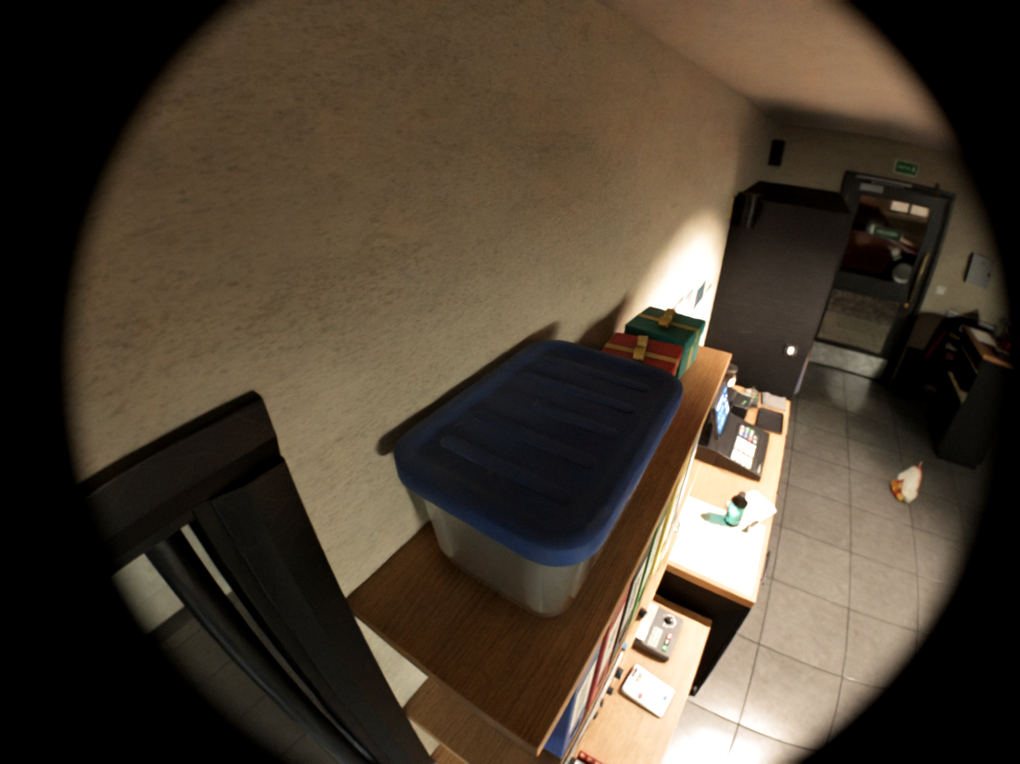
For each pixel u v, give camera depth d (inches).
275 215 11.42
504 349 24.20
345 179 12.99
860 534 102.25
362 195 13.71
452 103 15.78
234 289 11.02
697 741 64.39
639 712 45.87
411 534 21.37
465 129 16.80
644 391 21.13
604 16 23.20
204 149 9.27
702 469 73.50
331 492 16.05
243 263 11.03
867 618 81.65
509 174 20.12
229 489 11.92
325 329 13.97
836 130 142.92
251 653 16.62
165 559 12.67
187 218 9.45
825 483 119.19
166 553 12.65
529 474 15.93
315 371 14.07
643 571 25.51
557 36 20.03
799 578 92.39
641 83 30.31
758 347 96.96
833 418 147.47
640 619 43.06
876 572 91.77
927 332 152.13
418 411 19.26
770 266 88.29
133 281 8.74
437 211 16.85
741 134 75.24
